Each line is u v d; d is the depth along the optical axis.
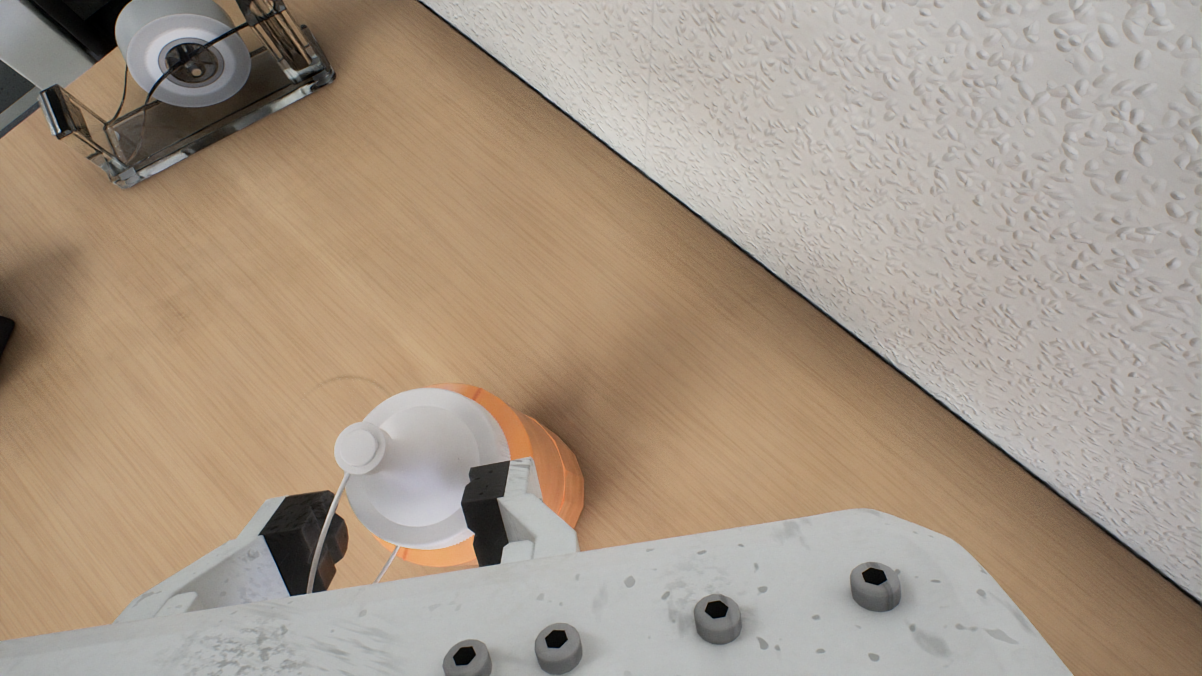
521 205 0.355
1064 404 0.249
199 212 0.364
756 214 0.308
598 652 0.080
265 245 0.356
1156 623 0.282
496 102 0.375
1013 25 0.153
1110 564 0.289
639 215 0.350
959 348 0.271
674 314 0.333
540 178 0.360
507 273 0.344
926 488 0.303
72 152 0.380
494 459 0.157
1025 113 0.168
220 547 0.131
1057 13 0.144
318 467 0.320
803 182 0.261
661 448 0.314
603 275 0.341
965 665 0.068
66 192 0.373
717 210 0.333
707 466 0.311
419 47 0.389
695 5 0.227
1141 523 0.273
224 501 0.317
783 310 0.331
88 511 0.319
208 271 0.354
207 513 0.316
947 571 0.080
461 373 0.330
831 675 0.072
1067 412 0.252
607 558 0.097
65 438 0.331
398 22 0.395
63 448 0.329
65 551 0.314
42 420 0.334
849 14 0.184
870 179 0.231
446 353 0.333
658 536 0.303
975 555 0.293
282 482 0.319
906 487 0.303
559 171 0.360
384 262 0.350
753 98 0.244
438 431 0.153
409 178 0.364
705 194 0.329
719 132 0.277
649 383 0.324
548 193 0.357
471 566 0.303
